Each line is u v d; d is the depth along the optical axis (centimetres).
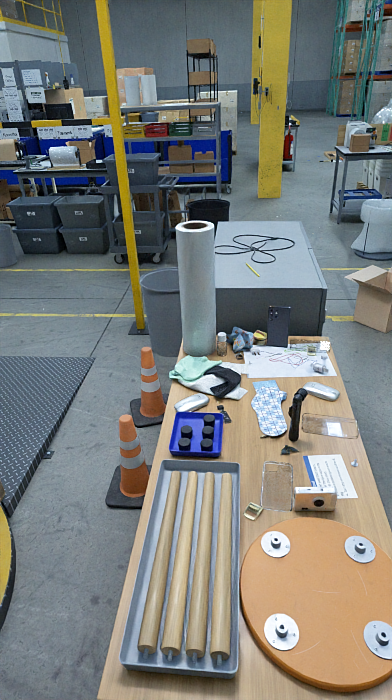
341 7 1965.2
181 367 149.4
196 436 122.0
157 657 75.5
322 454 114.9
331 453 115.1
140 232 482.7
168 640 74.7
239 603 83.1
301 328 173.8
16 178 800.8
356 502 101.6
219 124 542.8
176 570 85.7
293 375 145.7
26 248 537.5
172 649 74.3
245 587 83.5
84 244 527.3
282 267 182.9
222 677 72.1
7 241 496.8
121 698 71.0
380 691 70.5
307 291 165.2
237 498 102.8
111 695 71.4
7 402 280.3
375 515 98.5
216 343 165.4
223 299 170.2
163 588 83.3
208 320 151.1
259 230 228.4
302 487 98.6
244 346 159.9
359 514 98.9
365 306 349.1
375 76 1466.5
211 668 73.8
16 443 244.2
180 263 141.9
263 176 725.6
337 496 103.2
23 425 258.5
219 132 532.8
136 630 79.4
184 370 147.7
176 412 131.9
